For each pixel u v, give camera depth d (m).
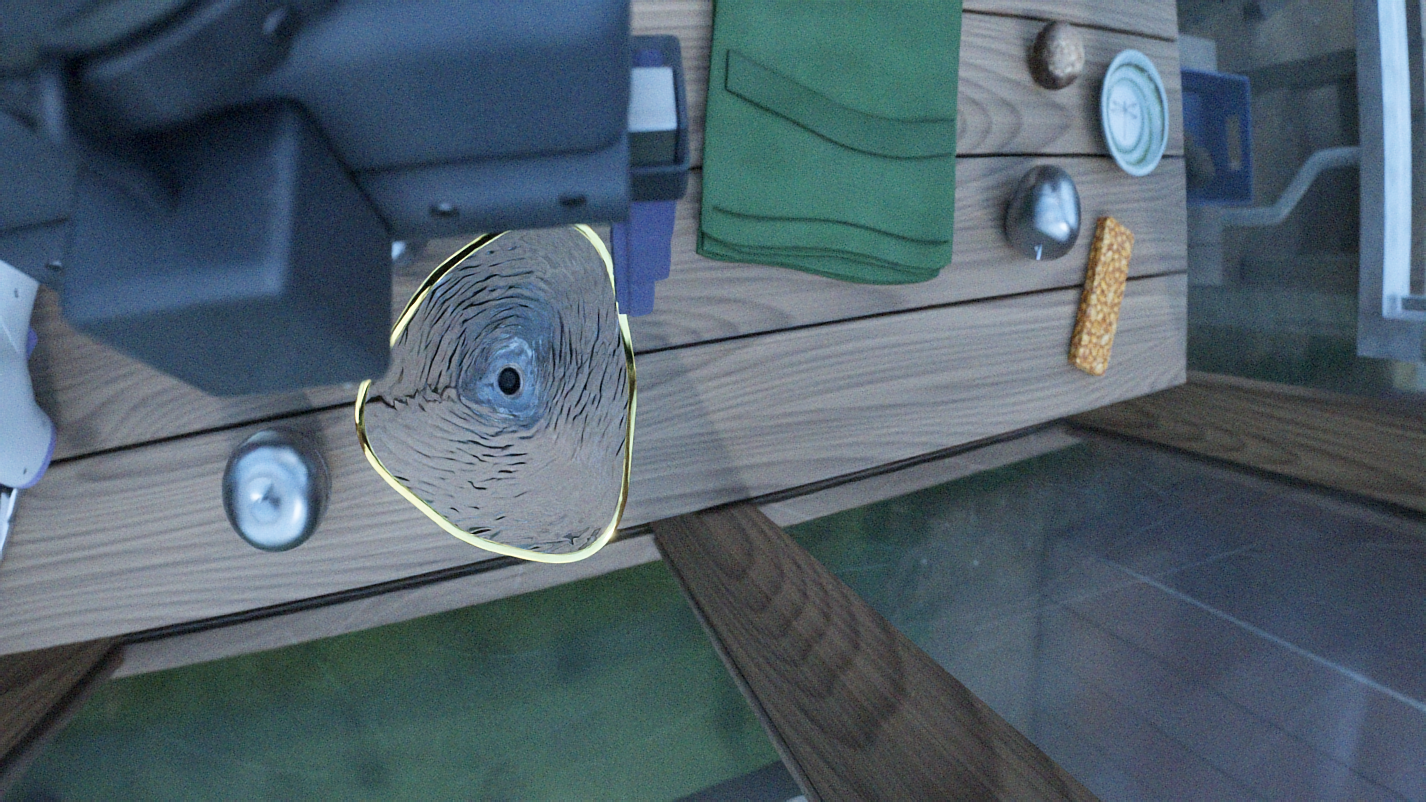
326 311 0.074
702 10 0.420
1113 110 0.544
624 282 0.169
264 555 0.367
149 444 0.341
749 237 0.435
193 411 0.343
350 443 0.379
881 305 0.494
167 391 0.337
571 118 0.082
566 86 0.076
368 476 0.385
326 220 0.074
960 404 0.531
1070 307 0.562
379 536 0.391
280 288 0.064
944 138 0.474
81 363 0.316
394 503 0.392
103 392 0.322
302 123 0.068
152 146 0.063
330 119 0.072
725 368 0.457
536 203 0.101
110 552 0.332
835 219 0.453
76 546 0.324
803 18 0.424
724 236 0.428
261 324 0.069
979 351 0.531
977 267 0.520
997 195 0.519
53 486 0.315
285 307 0.067
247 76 0.060
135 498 0.335
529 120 0.080
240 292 0.063
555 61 0.072
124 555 0.336
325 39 0.063
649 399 0.441
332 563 0.383
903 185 0.468
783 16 0.421
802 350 0.476
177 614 0.351
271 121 0.066
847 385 0.492
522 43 0.068
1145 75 0.545
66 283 0.059
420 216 0.098
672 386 0.446
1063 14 0.523
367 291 0.087
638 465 0.444
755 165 0.429
